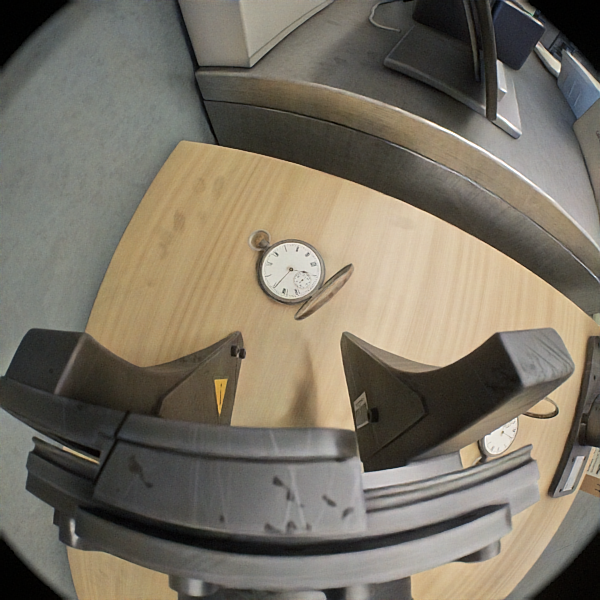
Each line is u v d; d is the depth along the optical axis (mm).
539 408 169
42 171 98
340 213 198
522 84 187
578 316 183
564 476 140
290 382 177
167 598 132
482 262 192
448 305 186
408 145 192
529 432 165
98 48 78
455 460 61
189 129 228
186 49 150
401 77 169
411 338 182
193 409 74
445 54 168
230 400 118
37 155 88
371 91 164
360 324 184
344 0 213
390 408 75
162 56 134
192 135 238
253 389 177
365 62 173
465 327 183
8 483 86
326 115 195
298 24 182
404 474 60
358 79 167
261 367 179
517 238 225
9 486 86
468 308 185
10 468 94
